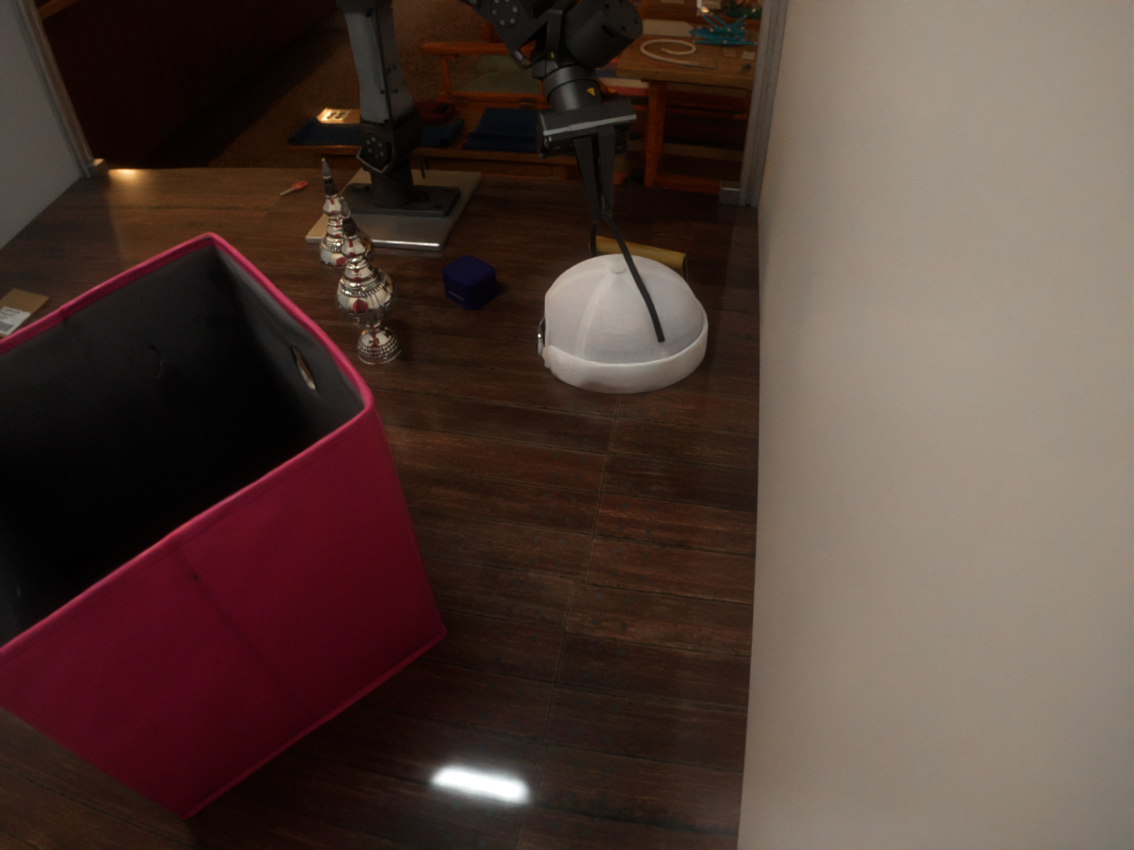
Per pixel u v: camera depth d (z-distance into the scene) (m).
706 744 0.539
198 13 3.352
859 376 0.357
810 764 0.333
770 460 0.646
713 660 0.588
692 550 0.663
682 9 2.129
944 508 0.221
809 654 0.380
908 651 0.232
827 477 0.404
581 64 0.742
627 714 0.558
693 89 3.524
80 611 0.320
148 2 2.971
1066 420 0.150
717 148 3.061
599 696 0.569
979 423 0.201
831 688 0.323
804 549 0.440
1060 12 0.155
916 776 0.202
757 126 0.976
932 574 0.223
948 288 0.238
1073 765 0.122
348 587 0.478
